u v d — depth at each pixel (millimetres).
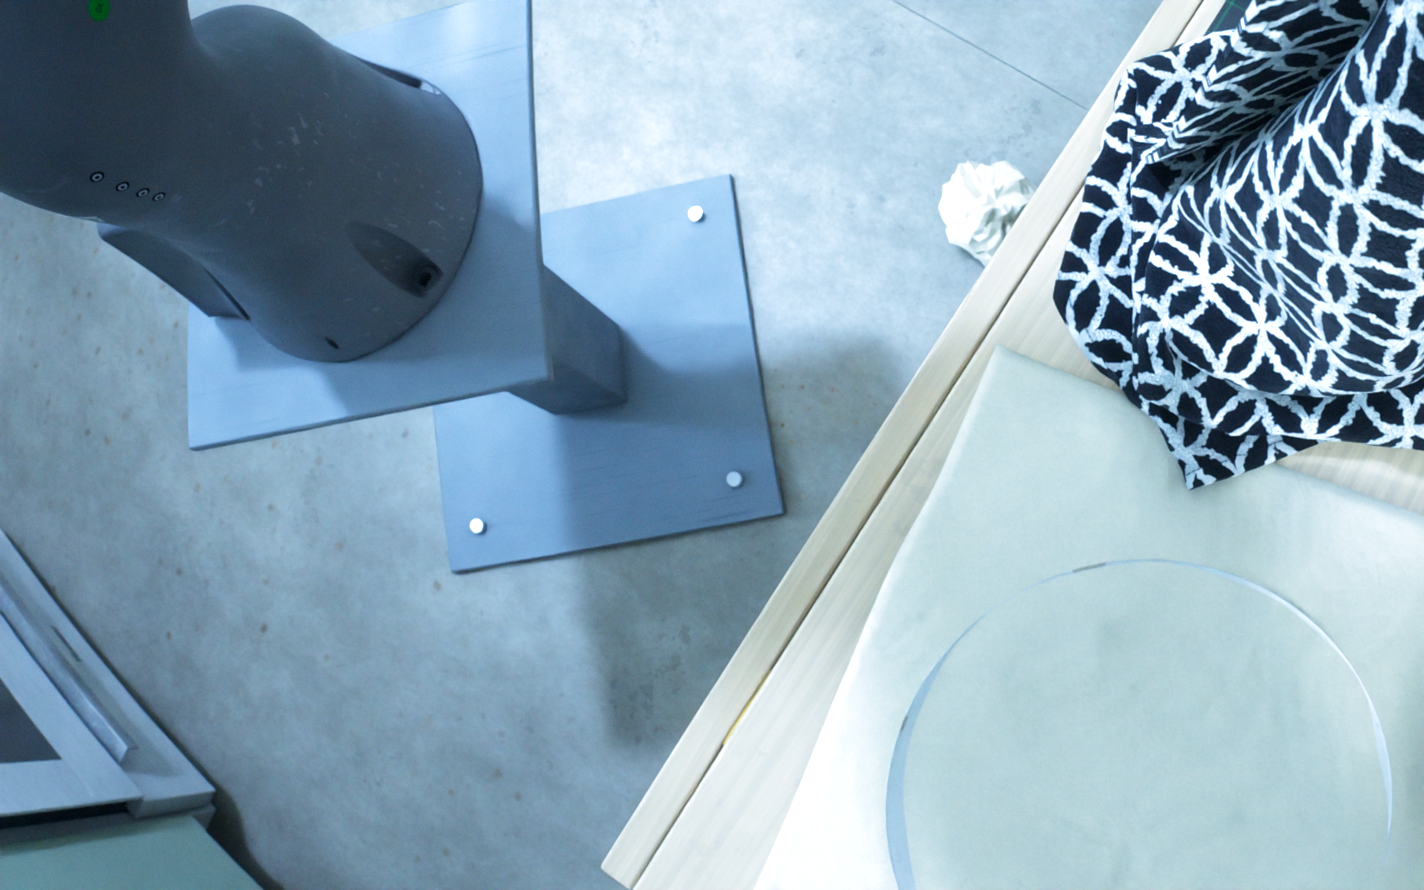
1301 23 416
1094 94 1471
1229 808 514
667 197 1369
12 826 696
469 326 732
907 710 516
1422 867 507
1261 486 583
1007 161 1432
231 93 502
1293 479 587
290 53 575
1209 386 577
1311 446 592
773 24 1473
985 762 512
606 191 1379
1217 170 537
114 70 401
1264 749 524
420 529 1218
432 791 1114
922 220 1398
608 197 1377
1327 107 415
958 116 1447
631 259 1339
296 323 667
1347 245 438
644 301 1323
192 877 872
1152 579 546
